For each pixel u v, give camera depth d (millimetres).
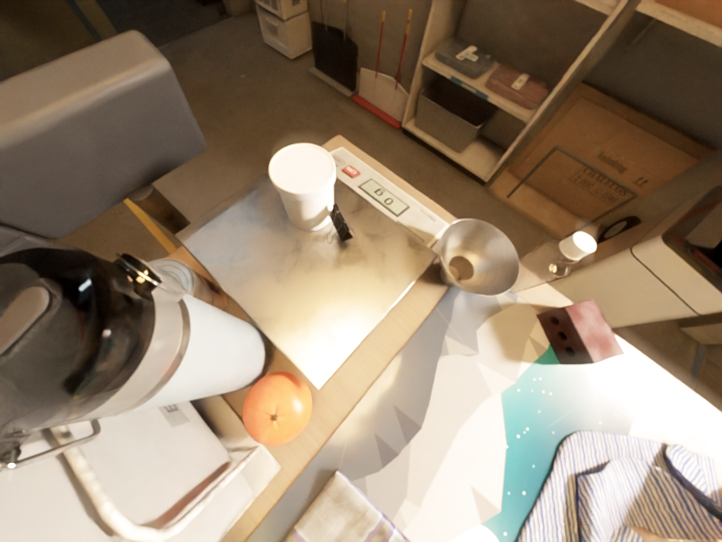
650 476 287
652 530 272
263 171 1462
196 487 187
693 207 775
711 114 910
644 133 1037
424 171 1528
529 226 1409
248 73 1816
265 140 1560
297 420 252
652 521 274
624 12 890
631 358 351
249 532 259
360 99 1742
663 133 1005
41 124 216
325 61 1806
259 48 1947
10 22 1311
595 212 1333
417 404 314
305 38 1850
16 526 98
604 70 1026
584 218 1385
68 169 260
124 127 270
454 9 1146
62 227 308
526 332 357
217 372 183
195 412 265
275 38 1858
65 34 1480
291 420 249
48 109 216
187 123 326
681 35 842
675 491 273
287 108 1687
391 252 326
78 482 127
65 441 128
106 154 279
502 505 277
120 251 1220
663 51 891
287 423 247
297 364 267
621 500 280
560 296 384
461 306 367
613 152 1139
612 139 1115
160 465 176
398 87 1565
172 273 276
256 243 321
